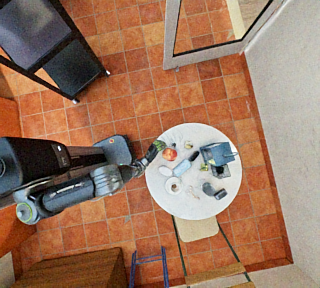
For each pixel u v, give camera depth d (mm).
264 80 1317
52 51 938
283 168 1294
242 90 1559
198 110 1560
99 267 1243
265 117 1392
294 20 965
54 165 459
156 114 1569
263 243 1466
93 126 1580
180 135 820
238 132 1536
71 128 1584
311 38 889
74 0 1669
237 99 1556
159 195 804
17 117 1581
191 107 1564
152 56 1606
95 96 1598
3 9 957
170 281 1443
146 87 1589
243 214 1487
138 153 1550
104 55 1623
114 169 381
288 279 1242
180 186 792
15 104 1586
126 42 1623
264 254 1460
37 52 934
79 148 933
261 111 1428
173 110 1567
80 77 1412
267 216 1480
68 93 1406
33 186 374
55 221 1533
